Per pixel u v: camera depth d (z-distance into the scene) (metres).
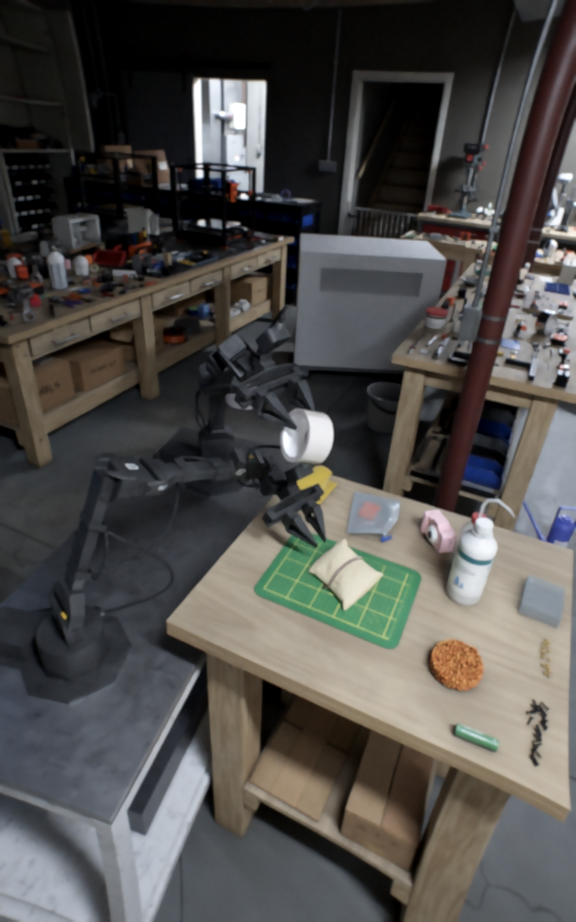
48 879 1.188
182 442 1.692
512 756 0.810
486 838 0.957
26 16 5.868
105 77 6.834
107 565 1.296
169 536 1.395
